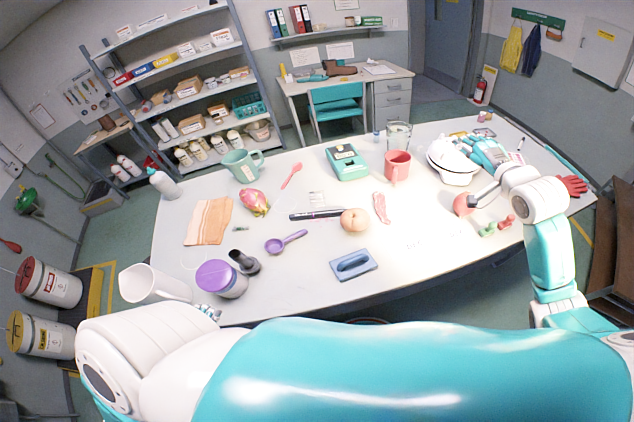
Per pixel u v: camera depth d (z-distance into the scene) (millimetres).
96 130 1865
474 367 51
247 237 713
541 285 225
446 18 2090
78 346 75
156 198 2221
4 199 1094
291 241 683
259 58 1852
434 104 2655
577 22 811
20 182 1304
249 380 54
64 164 1953
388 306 1282
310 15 1567
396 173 696
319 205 754
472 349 60
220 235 729
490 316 1110
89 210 2132
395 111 2093
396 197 732
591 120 1292
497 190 688
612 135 1132
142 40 1343
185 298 556
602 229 1100
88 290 1430
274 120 2055
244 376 56
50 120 1532
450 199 696
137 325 96
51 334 897
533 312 221
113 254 1816
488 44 1964
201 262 675
